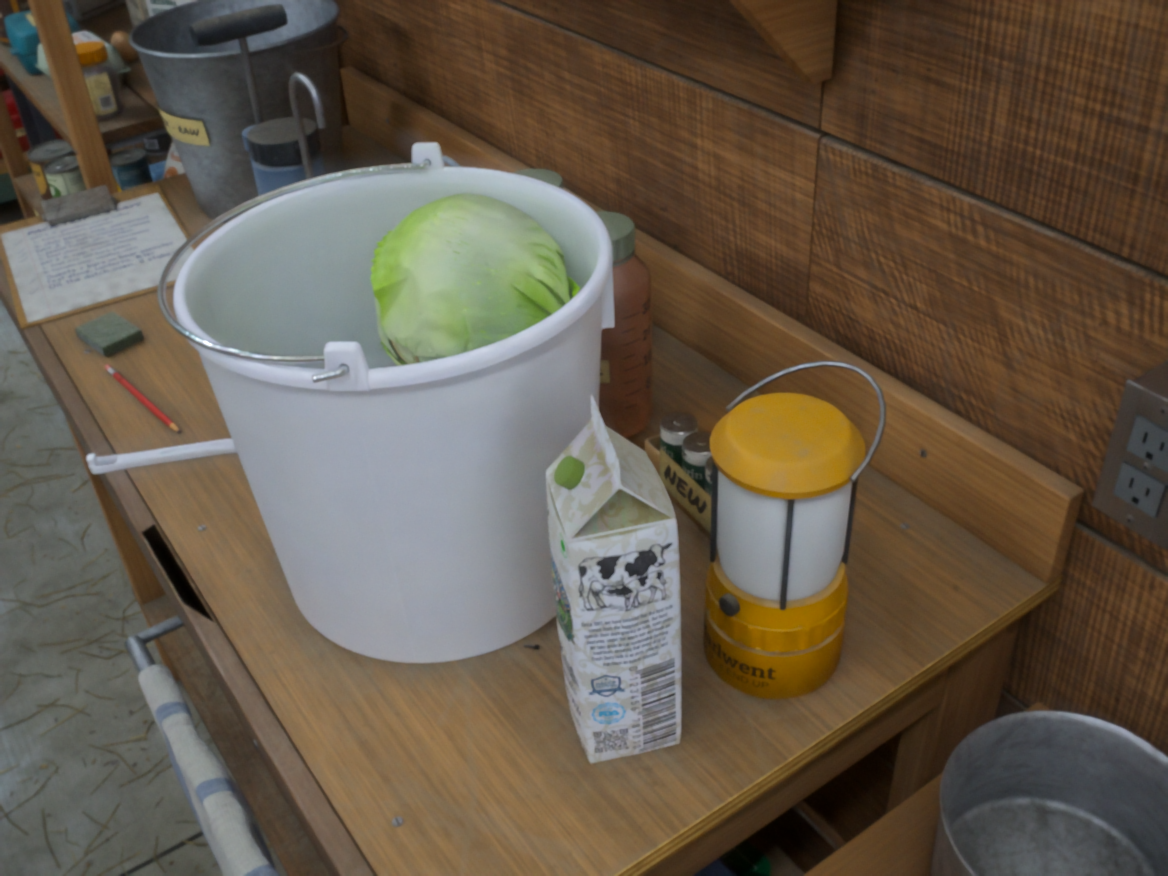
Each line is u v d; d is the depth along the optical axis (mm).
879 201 943
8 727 1974
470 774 796
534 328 722
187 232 1507
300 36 1375
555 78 1283
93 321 1302
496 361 710
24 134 3564
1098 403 836
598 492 665
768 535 750
